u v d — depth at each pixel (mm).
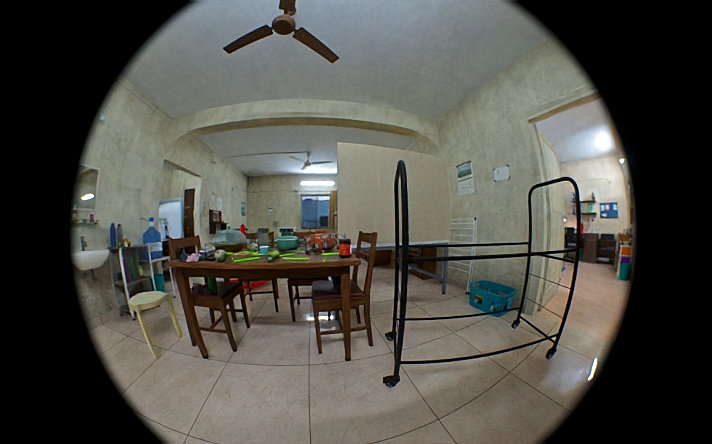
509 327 1042
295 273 912
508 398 437
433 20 714
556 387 315
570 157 2099
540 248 1068
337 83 1705
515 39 558
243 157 3639
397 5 630
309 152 3848
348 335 990
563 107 586
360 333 1348
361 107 2149
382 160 1775
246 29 711
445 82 1514
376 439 423
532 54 583
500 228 1558
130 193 1009
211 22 486
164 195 2991
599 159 1378
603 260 1437
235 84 1382
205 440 245
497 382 573
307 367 917
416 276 2951
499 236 1574
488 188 1687
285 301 1981
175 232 2601
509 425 289
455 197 2287
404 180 695
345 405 631
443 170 1968
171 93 1038
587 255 1840
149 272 1330
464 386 636
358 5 658
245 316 1289
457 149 2110
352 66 1421
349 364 965
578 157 1913
